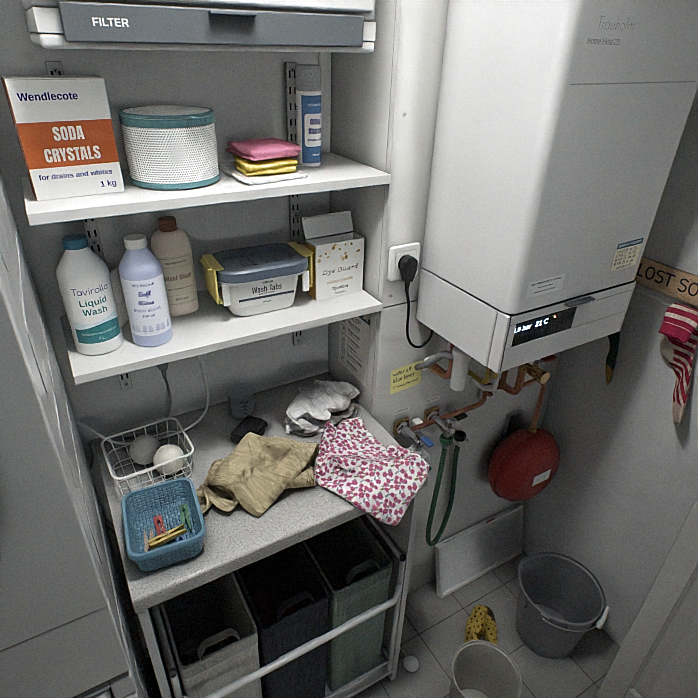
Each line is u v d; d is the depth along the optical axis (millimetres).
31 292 828
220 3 758
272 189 950
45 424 557
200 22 756
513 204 942
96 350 978
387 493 1153
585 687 1667
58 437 639
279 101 1151
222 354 1373
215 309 1162
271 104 1146
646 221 1100
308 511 1108
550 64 814
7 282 531
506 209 959
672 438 1445
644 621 1403
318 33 844
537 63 833
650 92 925
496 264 1013
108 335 978
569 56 799
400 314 1265
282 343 1453
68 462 687
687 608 1296
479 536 1943
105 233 1097
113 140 859
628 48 851
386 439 1313
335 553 1742
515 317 1028
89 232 1069
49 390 690
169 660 1121
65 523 624
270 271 1075
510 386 1546
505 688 1547
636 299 1442
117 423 1312
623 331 1499
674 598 1309
